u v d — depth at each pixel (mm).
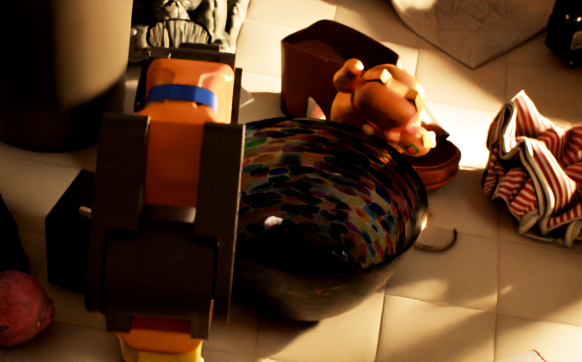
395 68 1316
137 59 1603
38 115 1432
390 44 1712
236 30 1653
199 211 806
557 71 1700
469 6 1794
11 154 1472
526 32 1756
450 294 1361
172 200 851
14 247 1329
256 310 1319
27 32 1339
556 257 1420
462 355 1296
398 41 1719
